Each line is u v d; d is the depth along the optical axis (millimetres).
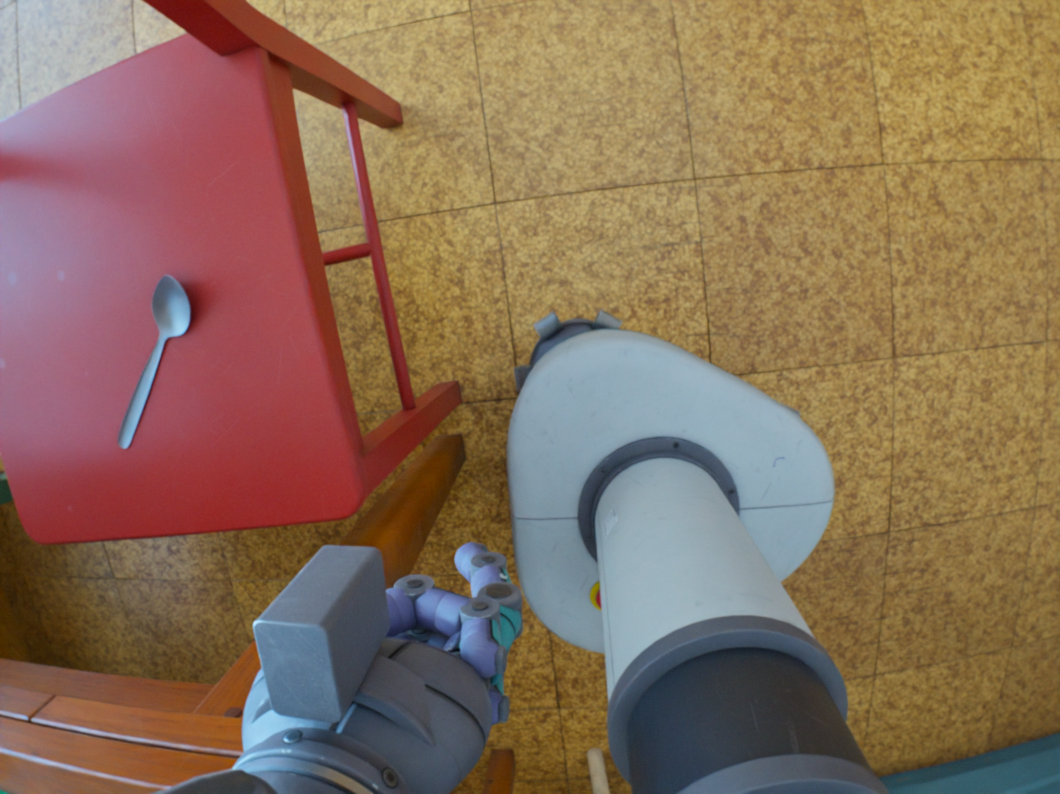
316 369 469
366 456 525
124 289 474
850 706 978
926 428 866
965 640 930
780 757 231
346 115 664
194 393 485
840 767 224
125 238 464
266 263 456
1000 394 841
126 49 873
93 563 1088
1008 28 725
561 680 1020
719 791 226
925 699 962
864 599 933
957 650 936
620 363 639
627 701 331
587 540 672
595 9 798
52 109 448
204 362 478
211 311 469
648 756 283
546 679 1023
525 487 678
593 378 643
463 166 863
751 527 658
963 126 769
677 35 794
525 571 701
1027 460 856
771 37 779
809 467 639
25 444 519
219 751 225
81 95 443
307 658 94
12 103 912
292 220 449
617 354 639
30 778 216
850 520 909
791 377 875
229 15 379
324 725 103
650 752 284
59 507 529
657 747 281
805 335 860
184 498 507
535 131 843
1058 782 808
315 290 468
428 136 859
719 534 447
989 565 898
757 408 634
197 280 465
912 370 852
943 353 841
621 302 880
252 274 459
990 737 967
